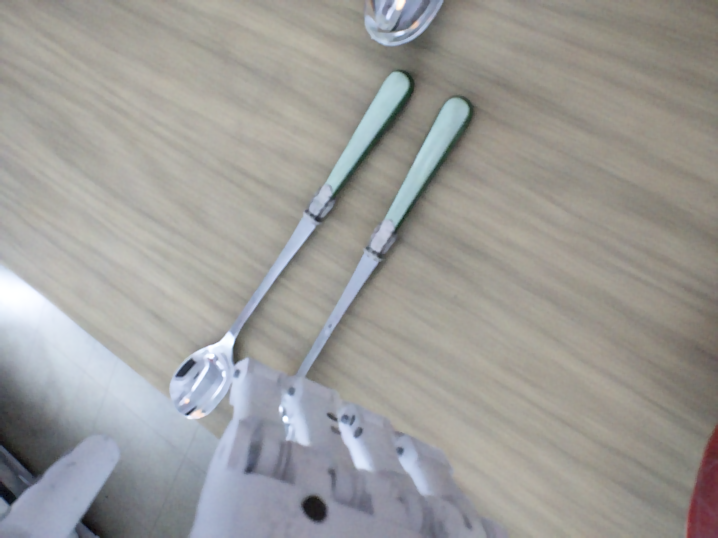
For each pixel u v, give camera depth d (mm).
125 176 272
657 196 176
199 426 1269
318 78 220
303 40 220
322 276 233
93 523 1491
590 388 194
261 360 254
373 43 208
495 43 190
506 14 187
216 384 264
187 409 262
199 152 250
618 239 183
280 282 243
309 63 220
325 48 216
